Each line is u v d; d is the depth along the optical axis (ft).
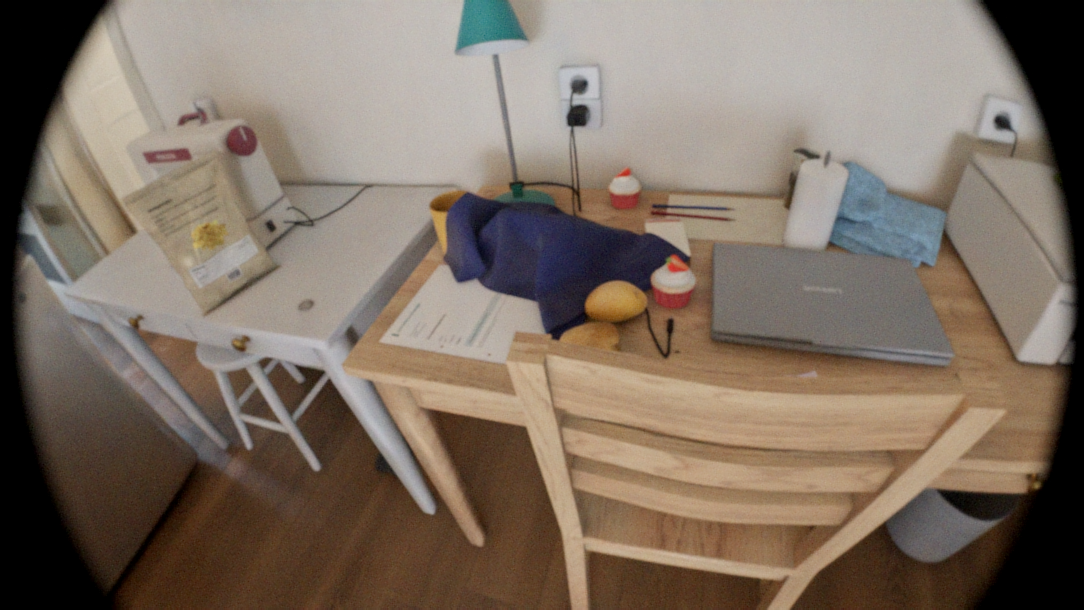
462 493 3.350
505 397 2.048
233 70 3.633
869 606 3.125
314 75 3.483
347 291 2.824
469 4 2.224
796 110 2.737
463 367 2.189
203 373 5.937
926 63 2.323
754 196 3.099
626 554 2.545
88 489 3.428
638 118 3.060
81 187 5.719
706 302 2.349
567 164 3.426
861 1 2.244
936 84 2.373
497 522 4.057
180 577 3.807
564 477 1.862
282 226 3.440
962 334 1.976
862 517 1.573
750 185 3.142
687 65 2.756
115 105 5.941
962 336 1.967
